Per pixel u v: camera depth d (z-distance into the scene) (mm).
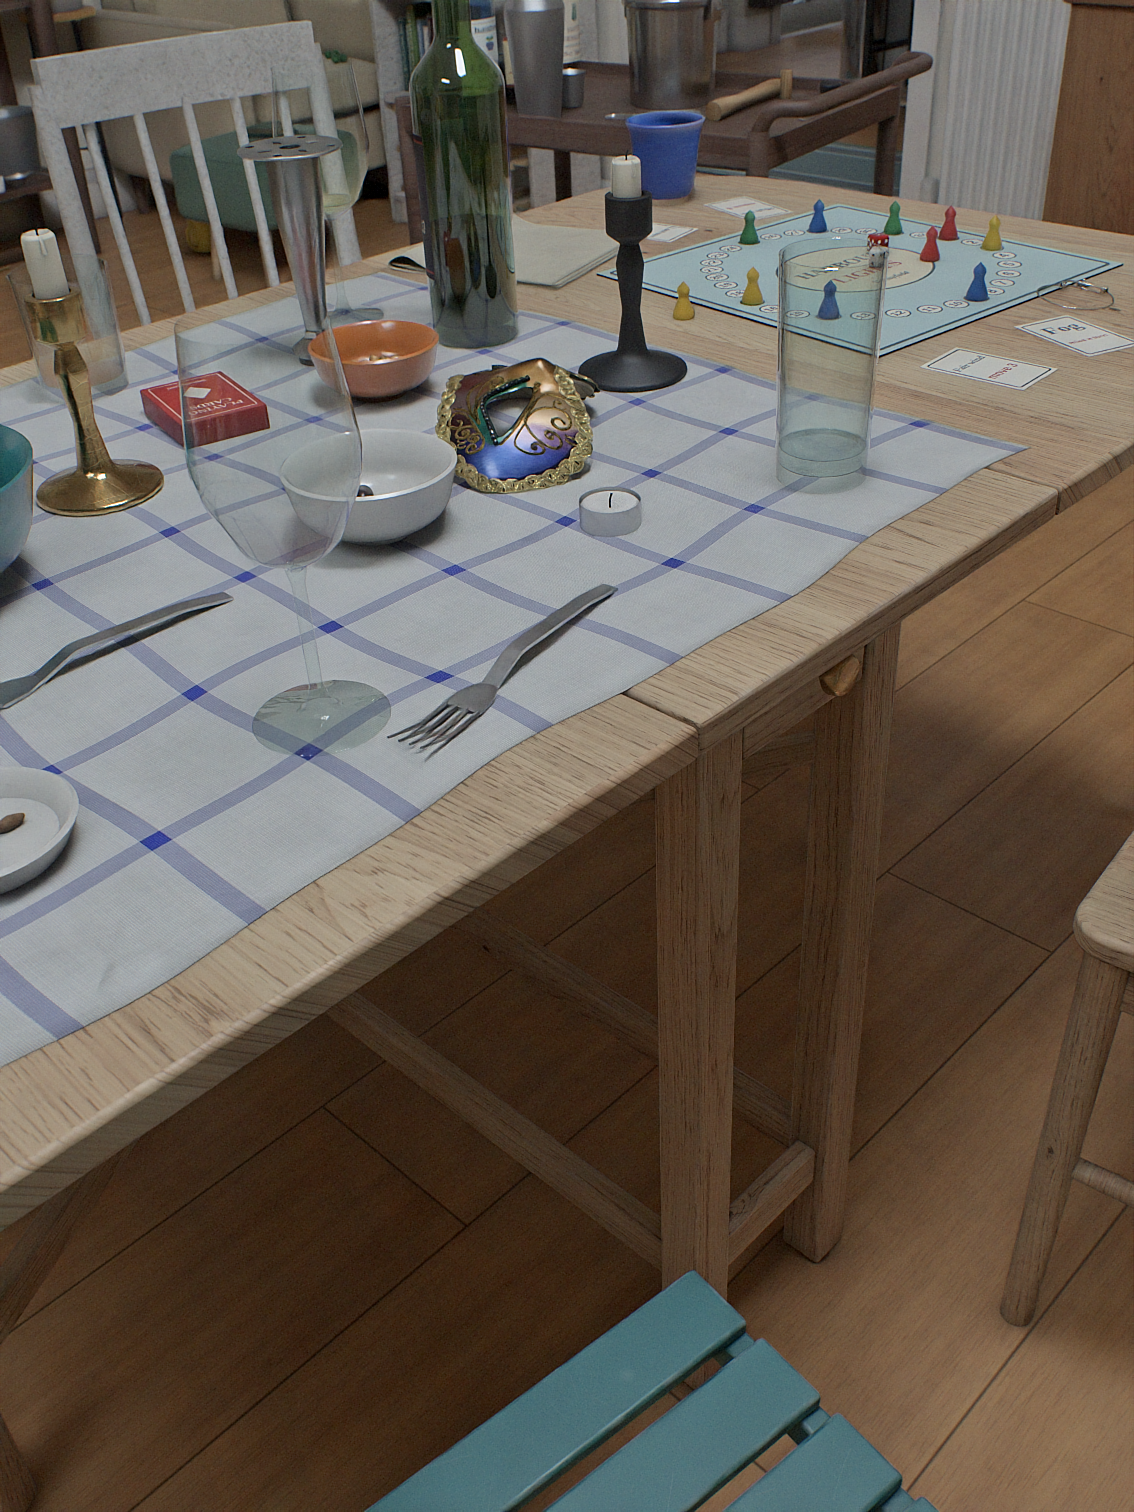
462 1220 1366
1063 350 1128
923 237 1401
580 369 1123
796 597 815
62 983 578
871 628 804
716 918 925
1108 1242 1314
